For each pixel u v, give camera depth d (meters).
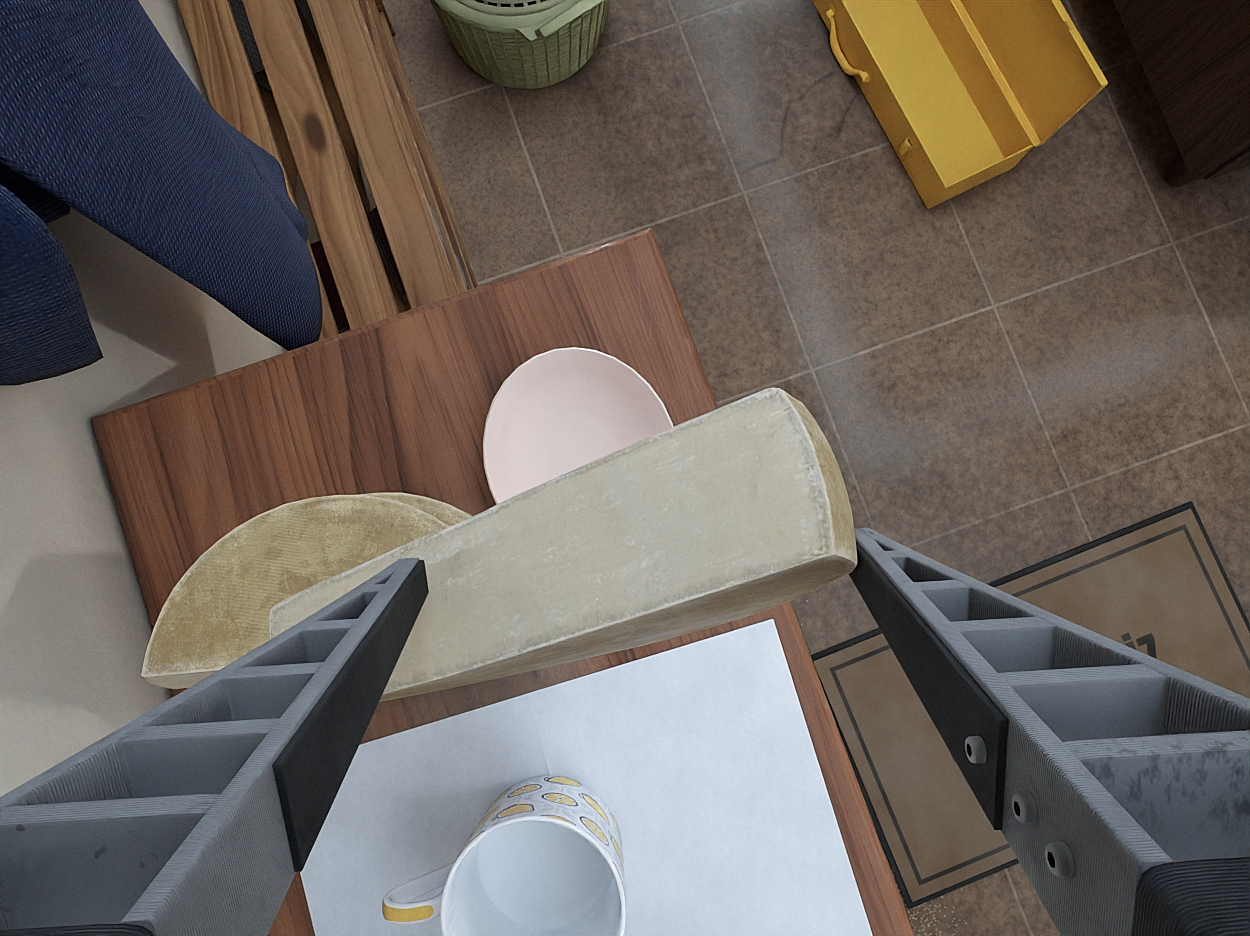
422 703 0.468
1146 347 1.471
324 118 0.921
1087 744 0.090
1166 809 0.090
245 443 0.483
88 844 0.091
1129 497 1.443
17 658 0.371
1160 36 1.332
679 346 0.491
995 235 1.492
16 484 0.410
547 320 0.492
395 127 0.920
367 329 0.491
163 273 0.667
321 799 0.110
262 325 0.574
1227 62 1.235
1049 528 1.436
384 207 0.910
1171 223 1.496
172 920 0.077
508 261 1.483
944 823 1.376
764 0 1.538
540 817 0.379
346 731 0.120
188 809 0.090
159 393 0.589
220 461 0.482
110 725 0.416
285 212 0.672
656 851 0.459
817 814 0.462
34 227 0.316
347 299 0.899
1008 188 1.502
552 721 0.466
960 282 1.482
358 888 0.456
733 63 1.525
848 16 1.449
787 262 1.485
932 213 1.496
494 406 0.460
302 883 0.457
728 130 1.511
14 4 0.359
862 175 1.503
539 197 1.496
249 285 0.547
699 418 0.143
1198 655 1.407
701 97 1.518
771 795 0.463
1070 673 0.105
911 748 1.389
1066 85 1.335
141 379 0.571
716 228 1.491
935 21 1.513
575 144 1.507
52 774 0.099
